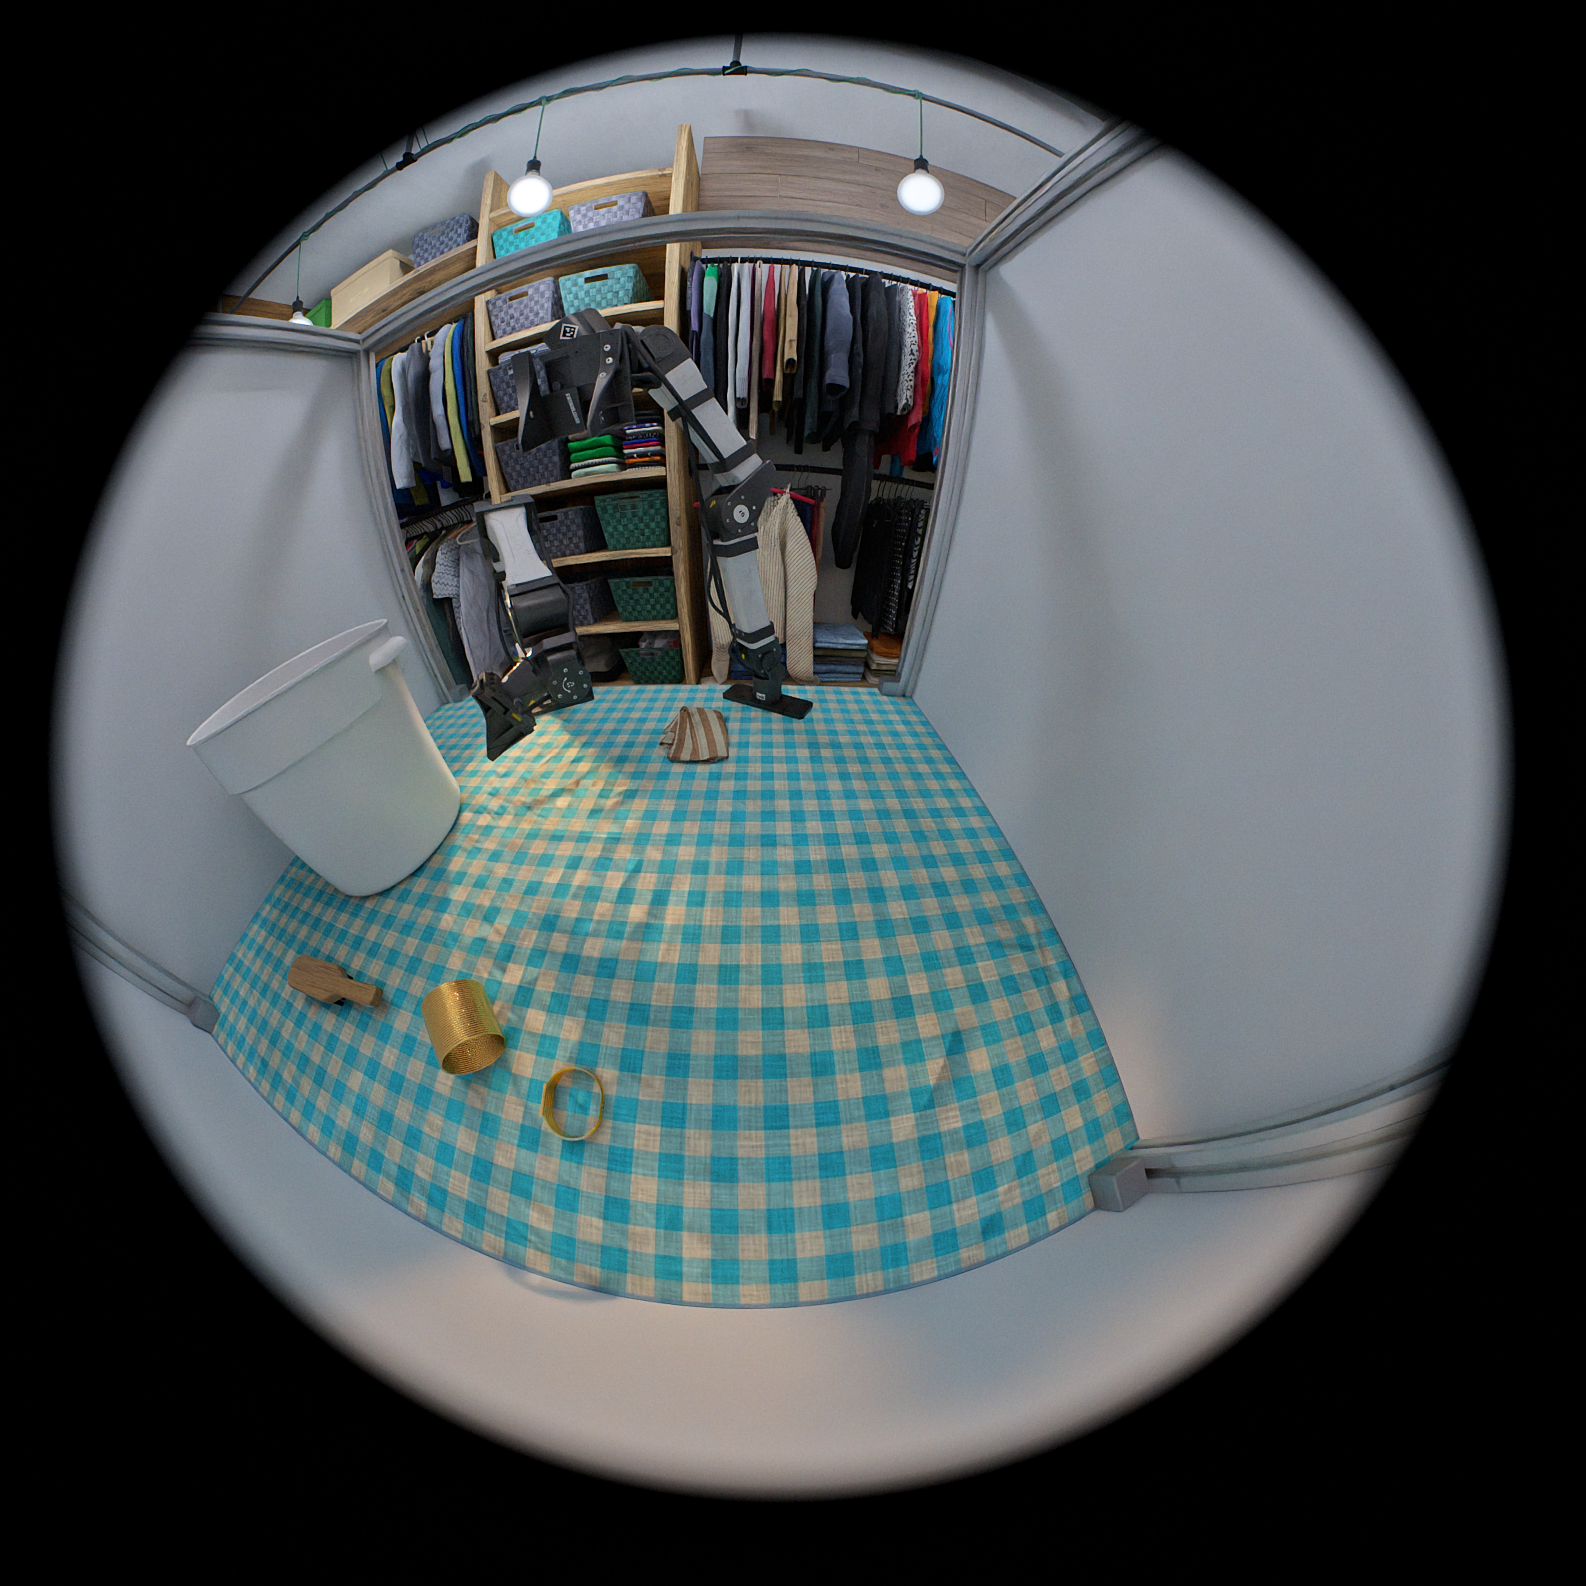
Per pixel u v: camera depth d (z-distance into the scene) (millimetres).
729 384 727
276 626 236
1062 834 343
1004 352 276
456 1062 181
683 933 336
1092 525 257
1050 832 363
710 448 357
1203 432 101
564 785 500
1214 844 162
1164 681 210
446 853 374
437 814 372
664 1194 151
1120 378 146
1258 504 85
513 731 431
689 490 1076
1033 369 245
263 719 131
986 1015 269
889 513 1091
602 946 315
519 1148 153
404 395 486
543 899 347
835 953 326
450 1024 178
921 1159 175
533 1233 100
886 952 327
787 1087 228
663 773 535
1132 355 119
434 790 370
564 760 549
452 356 441
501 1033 209
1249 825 132
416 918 292
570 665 376
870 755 595
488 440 693
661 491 946
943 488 494
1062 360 198
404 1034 191
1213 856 161
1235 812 145
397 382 428
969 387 369
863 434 840
